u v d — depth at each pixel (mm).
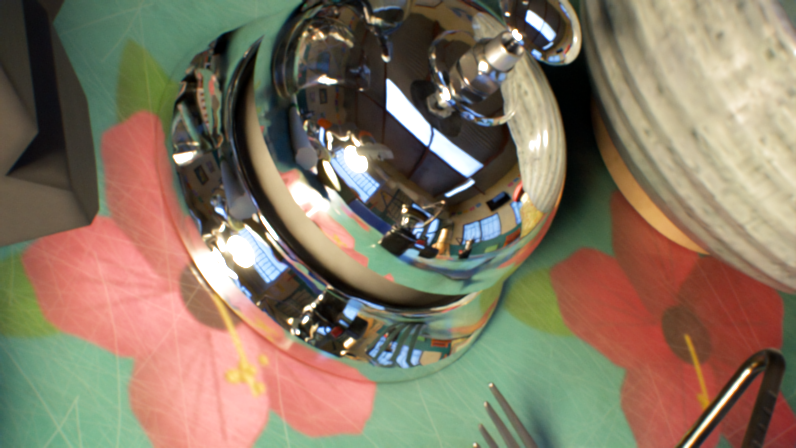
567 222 434
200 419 349
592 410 410
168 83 381
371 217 348
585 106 458
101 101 370
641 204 448
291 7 369
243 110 377
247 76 381
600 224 441
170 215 367
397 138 346
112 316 348
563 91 456
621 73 401
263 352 365
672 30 382
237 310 364
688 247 454
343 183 347
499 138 358
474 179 352
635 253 443
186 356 354
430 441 379
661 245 450
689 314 444
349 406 371
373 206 347
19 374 330
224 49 384
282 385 364
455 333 385
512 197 357
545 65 456
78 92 65
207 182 365
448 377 390
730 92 376
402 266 354
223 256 362
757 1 367
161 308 355
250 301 362
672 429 422
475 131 355
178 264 363
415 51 355
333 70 350
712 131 382
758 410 288
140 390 344
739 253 405
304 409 364
